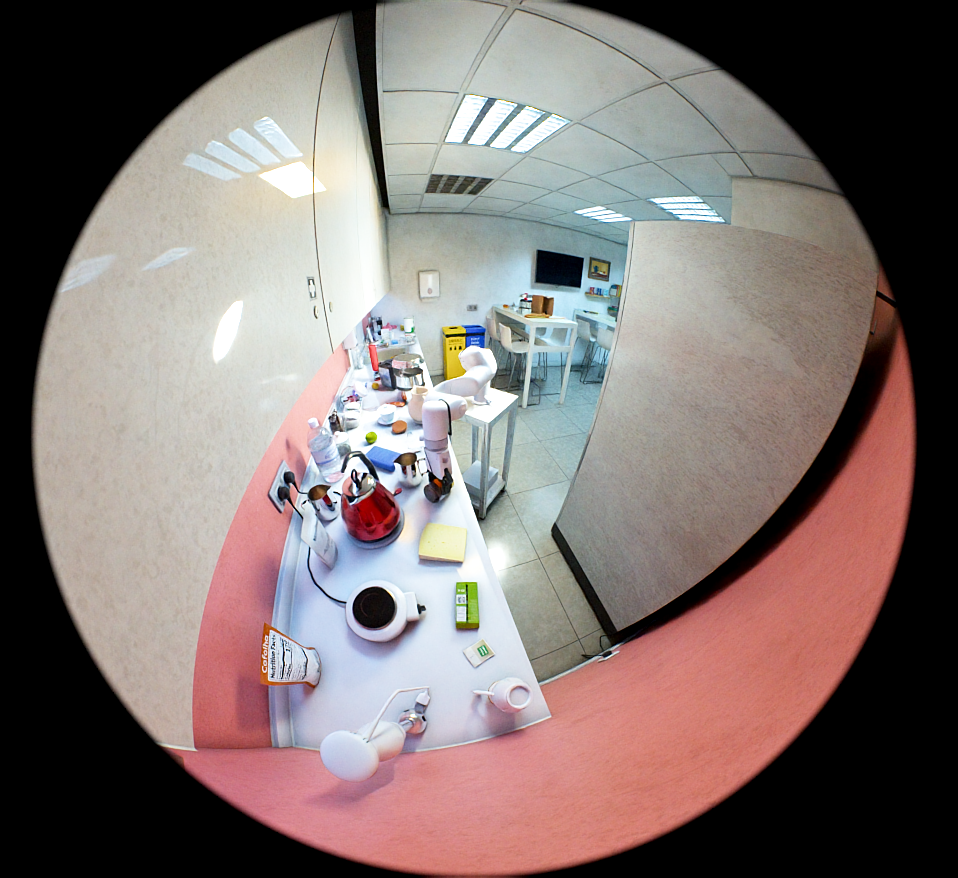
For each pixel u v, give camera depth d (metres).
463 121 0.682
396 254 2.800
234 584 0.325
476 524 0.770
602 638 1.036
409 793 0.087
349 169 0.439
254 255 0.149
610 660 0.669
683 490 0.649
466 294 3.399
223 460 0.125
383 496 0.674
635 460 0.867
